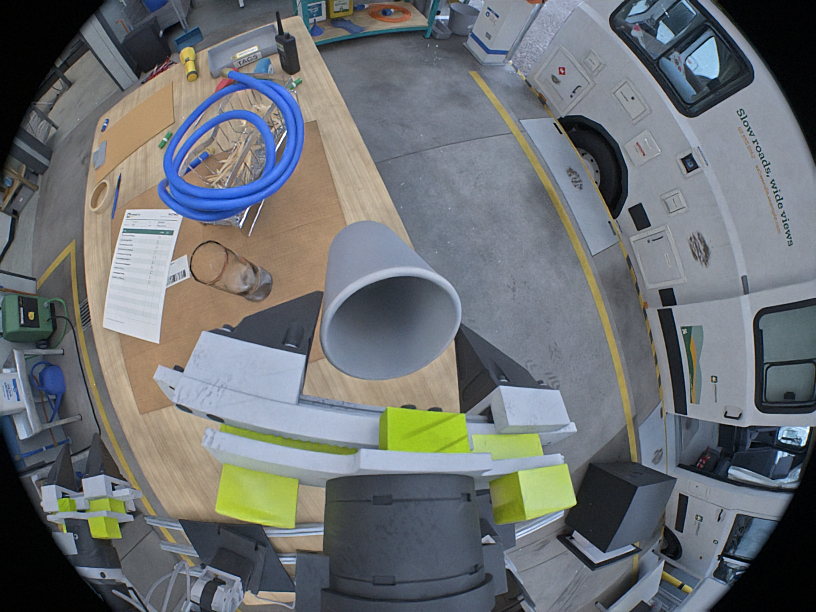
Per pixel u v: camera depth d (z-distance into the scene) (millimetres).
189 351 426
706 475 1225
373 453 71
